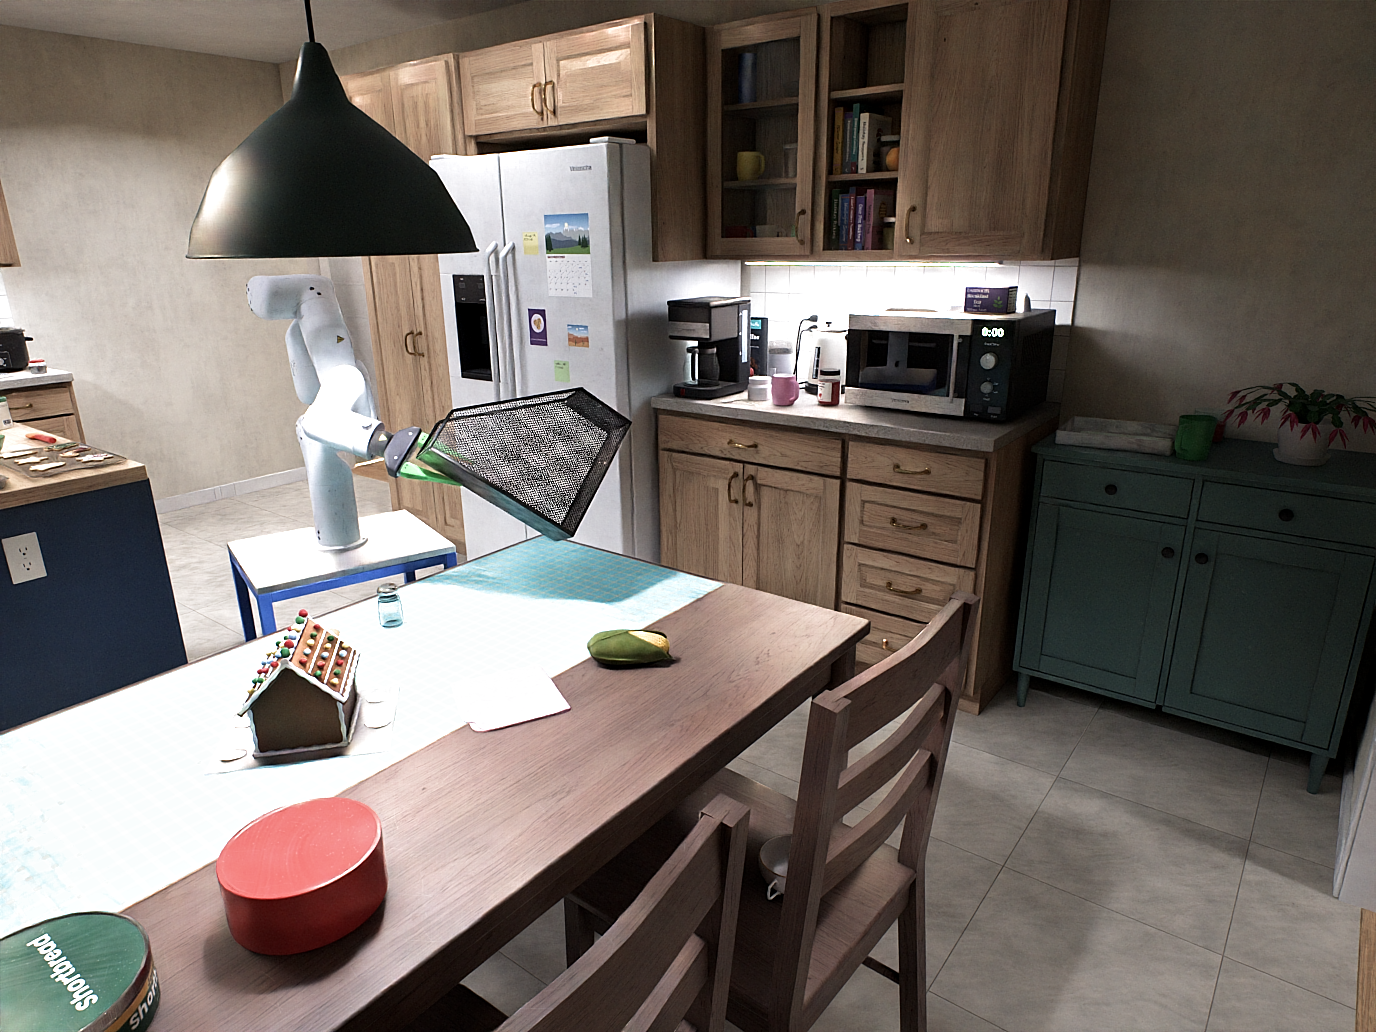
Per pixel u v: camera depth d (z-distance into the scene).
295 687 1.244
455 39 4.132
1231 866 2.090
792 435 2.801
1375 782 1.877
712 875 0.800
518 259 3.132
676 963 0.827
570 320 3.051
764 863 1.427
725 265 3.369
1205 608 2.379
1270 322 2.470
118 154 4.499
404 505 4.274
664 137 2.922
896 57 2.904
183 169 4.751
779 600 1.775
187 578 4.003
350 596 3.768
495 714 1.353
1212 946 1.859
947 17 2.489
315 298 1.730
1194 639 2.416
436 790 1.183
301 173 1.006
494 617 1.717
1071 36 2.326
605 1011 0.660
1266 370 2.505
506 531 3.573
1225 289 2.516
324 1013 0.844
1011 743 2.605
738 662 1.521
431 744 1.291
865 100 2.856
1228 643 2.372
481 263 3.257
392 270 3.859
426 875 1.025
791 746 2.610
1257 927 1.907
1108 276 2.692
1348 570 2.158
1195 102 2.447
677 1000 0.809
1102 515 2.482
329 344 1.724
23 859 1.062
